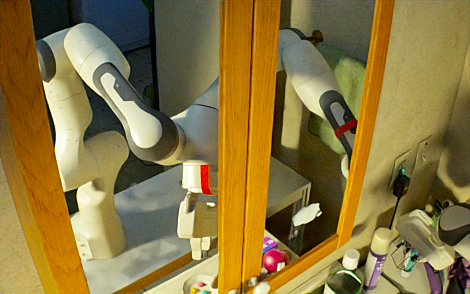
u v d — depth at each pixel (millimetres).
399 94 1167
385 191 1367
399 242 1283
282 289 1239
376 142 1197
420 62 1169
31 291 720
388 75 1094
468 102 1396
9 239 654
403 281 1437
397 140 1271
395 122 1217
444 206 1240
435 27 1146
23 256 682
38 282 722
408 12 1035
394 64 1090
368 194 1301
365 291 1411
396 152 1299
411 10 1040
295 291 1279
